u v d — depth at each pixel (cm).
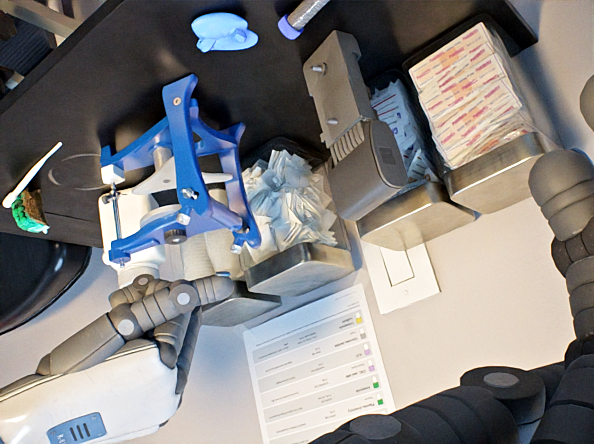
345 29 63.9
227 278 52.0
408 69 72.9
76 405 47.8
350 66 62.2
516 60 71.9
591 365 16.6
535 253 69.8
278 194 78.8
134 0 54.3
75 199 83.9
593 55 69.7
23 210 76.2
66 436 49.0
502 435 16.9
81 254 102.6
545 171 19.4
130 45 59.3
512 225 71.9
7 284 109.2
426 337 76.0
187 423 97.7
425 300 76.9
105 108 67.3
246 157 83.5
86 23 57.2
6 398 47.6
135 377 48.7
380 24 64.4
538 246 69.7
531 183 19.9
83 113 67.2
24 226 76.1
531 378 18.6
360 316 82.0
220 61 64.3
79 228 95.2
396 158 58.5
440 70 68.6
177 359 52.7
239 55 64.0
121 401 49.2
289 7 59.2
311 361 85.3
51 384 47.7
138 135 73.3
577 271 18.5
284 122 77.6
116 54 60.0
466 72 66.4
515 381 18.4
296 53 65.8
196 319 56.3
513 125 63.0
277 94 71.8
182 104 64.2
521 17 70.4
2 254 110.2
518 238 71.2
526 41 72.9
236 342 94.5
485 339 71.5
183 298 50.8
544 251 69.2
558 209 19.2
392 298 79.0
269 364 89.7
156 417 52.3
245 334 93.6
